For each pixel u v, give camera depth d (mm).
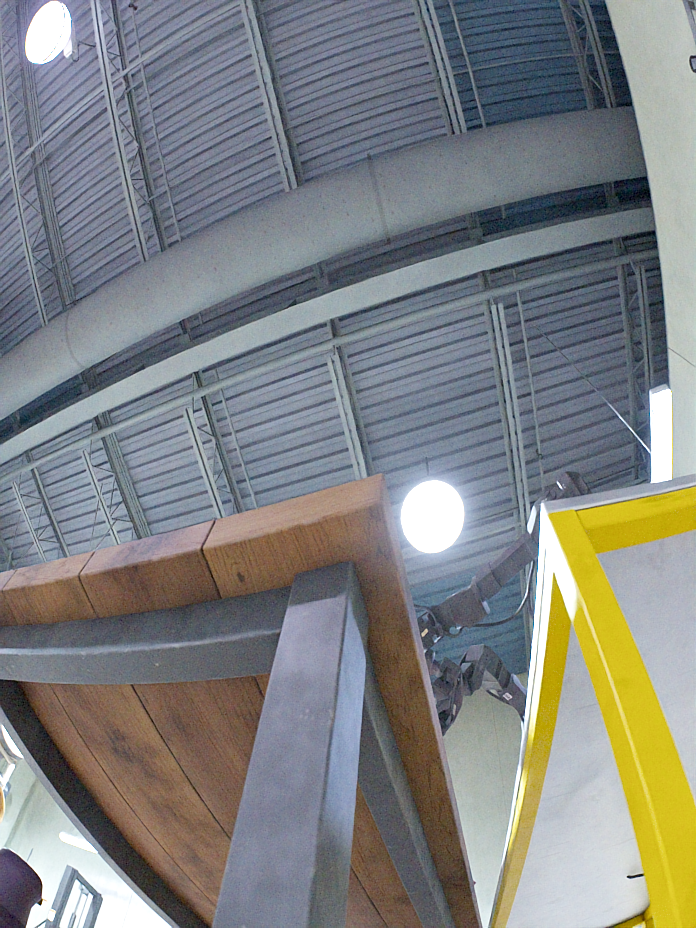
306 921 188
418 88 4012
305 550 460
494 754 5113
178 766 600
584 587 304
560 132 3166
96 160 4329
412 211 3493
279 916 193
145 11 3813
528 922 669
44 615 535
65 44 3277
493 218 4306
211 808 629
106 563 507
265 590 479
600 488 5052
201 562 475
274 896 204
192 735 569
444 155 3337
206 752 578
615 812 531
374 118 4140
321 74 3998
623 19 2100
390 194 3427
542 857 569
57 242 4631
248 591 481
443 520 4057
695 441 2694
